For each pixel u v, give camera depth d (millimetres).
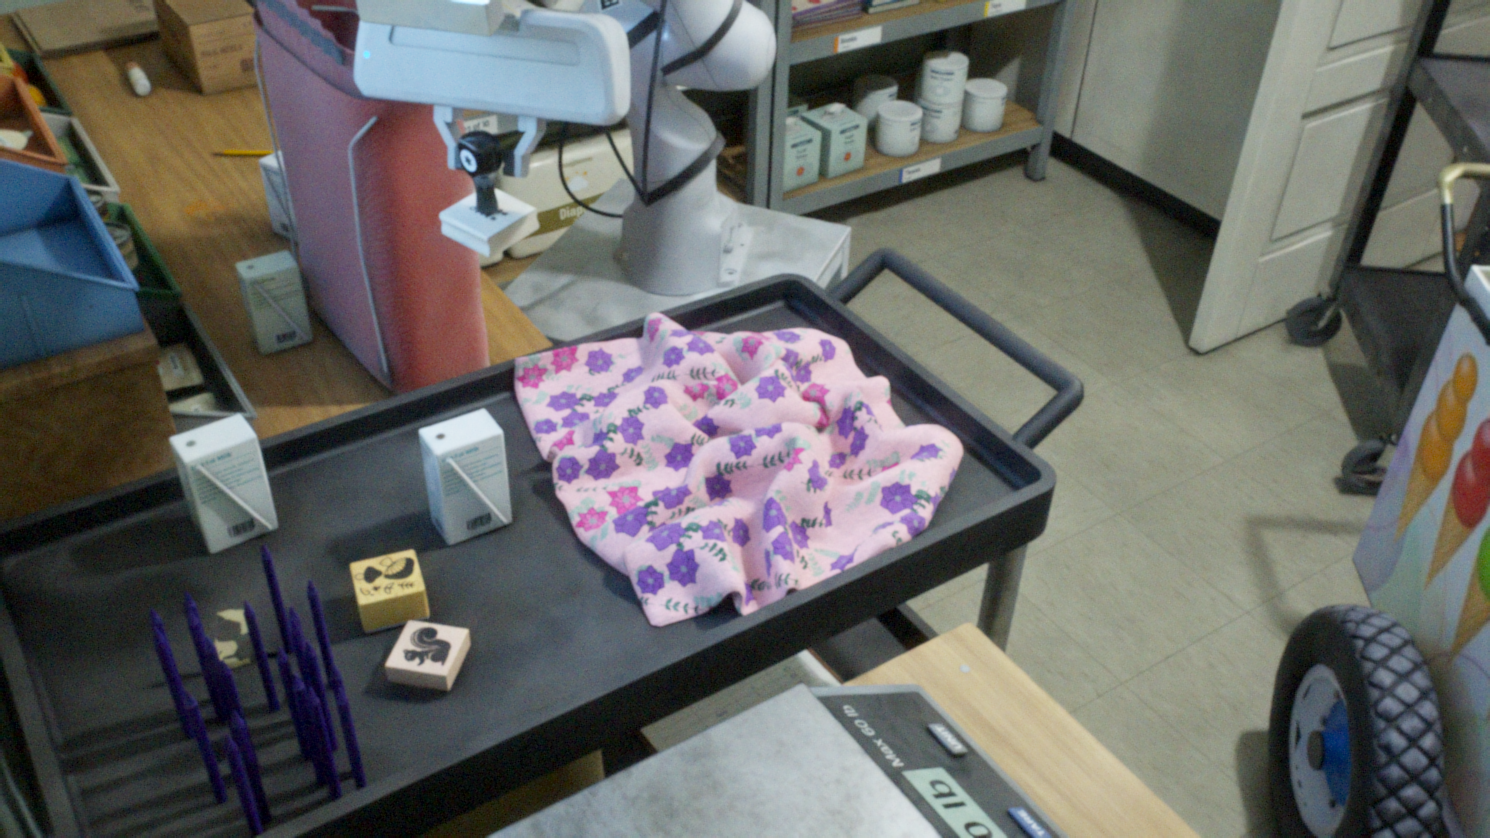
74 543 1179
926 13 3083
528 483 1263
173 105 2094
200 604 1126
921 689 1006
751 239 1957
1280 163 2735
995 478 1290
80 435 1273
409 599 1098
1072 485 2606
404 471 1271
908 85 3701
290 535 1196
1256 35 3005
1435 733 1669
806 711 887
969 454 1319
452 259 1430
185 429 1365
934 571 1197
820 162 3243
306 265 1598
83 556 1167
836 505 1212
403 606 1100
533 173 2800
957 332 3021
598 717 1036
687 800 828
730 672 1103
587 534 1195
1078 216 3470
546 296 1831
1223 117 3150
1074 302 3137
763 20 1651
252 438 1138
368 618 1094
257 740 1016
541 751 1018
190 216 1821
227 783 984
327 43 1279
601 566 1177
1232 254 2816
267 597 1135
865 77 3485
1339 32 2617
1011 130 3493
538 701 1055
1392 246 3199
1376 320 2750
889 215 3443
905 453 1261
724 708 1461
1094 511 2547
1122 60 3351
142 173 1914
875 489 1217
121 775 987
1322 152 2814
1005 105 3616
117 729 1020
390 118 1302
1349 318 2815
